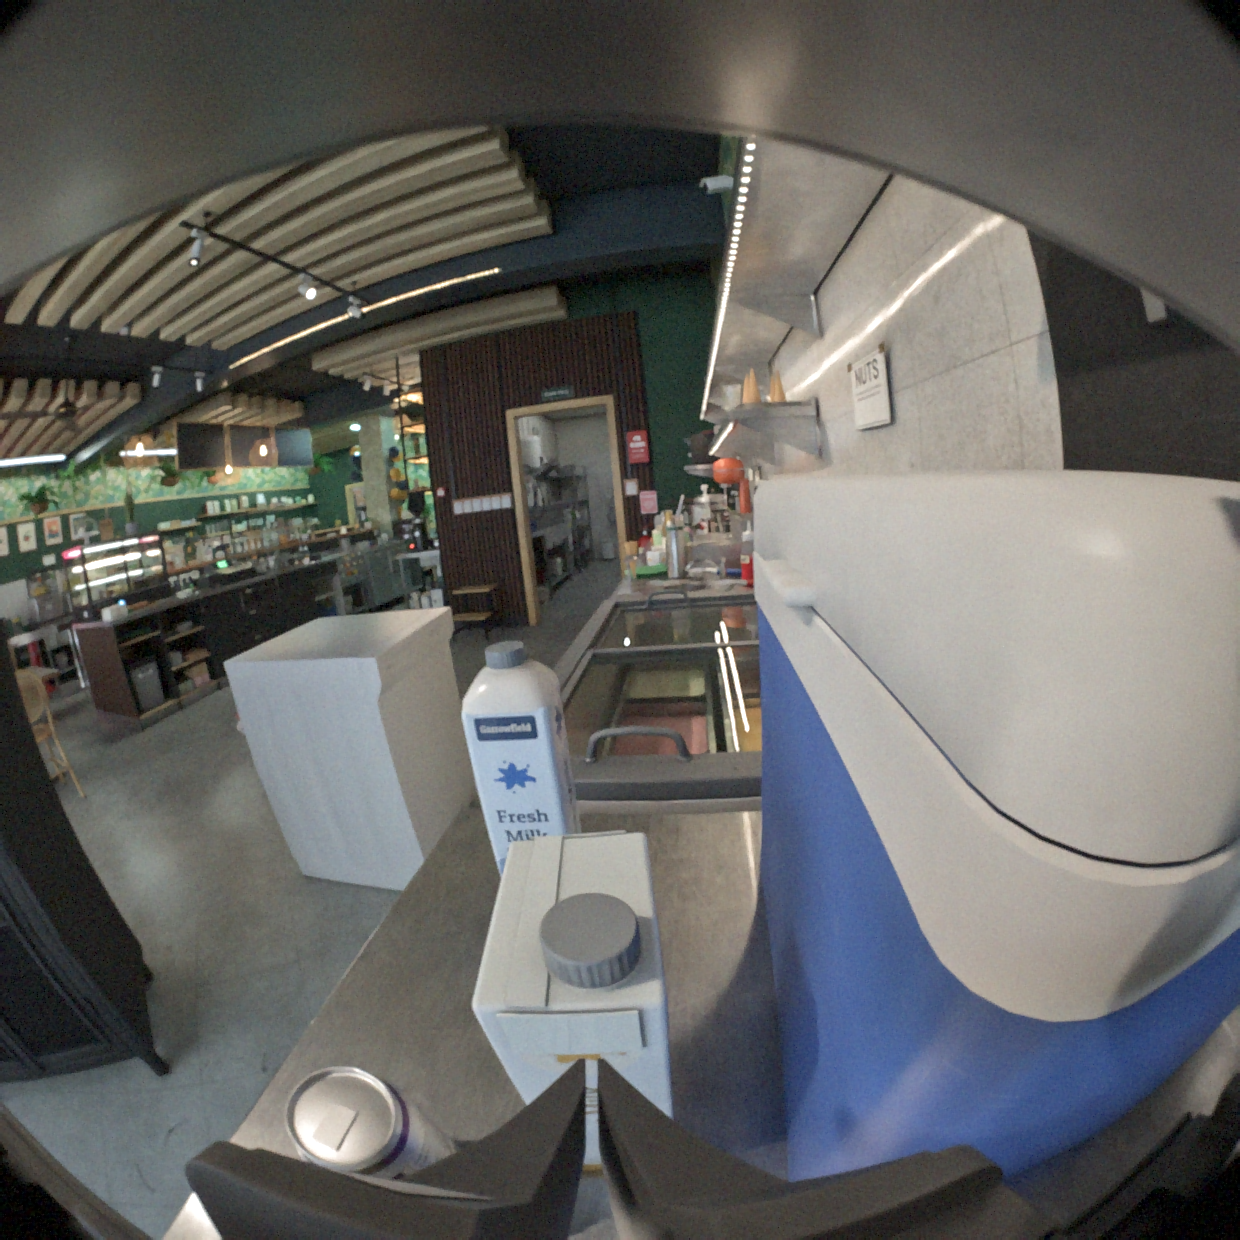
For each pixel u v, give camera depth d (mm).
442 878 427
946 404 635
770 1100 191
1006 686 59
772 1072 211
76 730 2618
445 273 2896
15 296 1033
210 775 2200
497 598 4964
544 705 356
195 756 2410
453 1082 215
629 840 194
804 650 198
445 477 4846
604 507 9416
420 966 316
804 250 917
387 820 1421
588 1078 124
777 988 265
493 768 364
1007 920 52
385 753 1365
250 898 1337
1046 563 51
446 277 2902
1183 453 214
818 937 166
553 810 371
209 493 7310
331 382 5916
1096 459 332
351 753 1377
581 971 119
